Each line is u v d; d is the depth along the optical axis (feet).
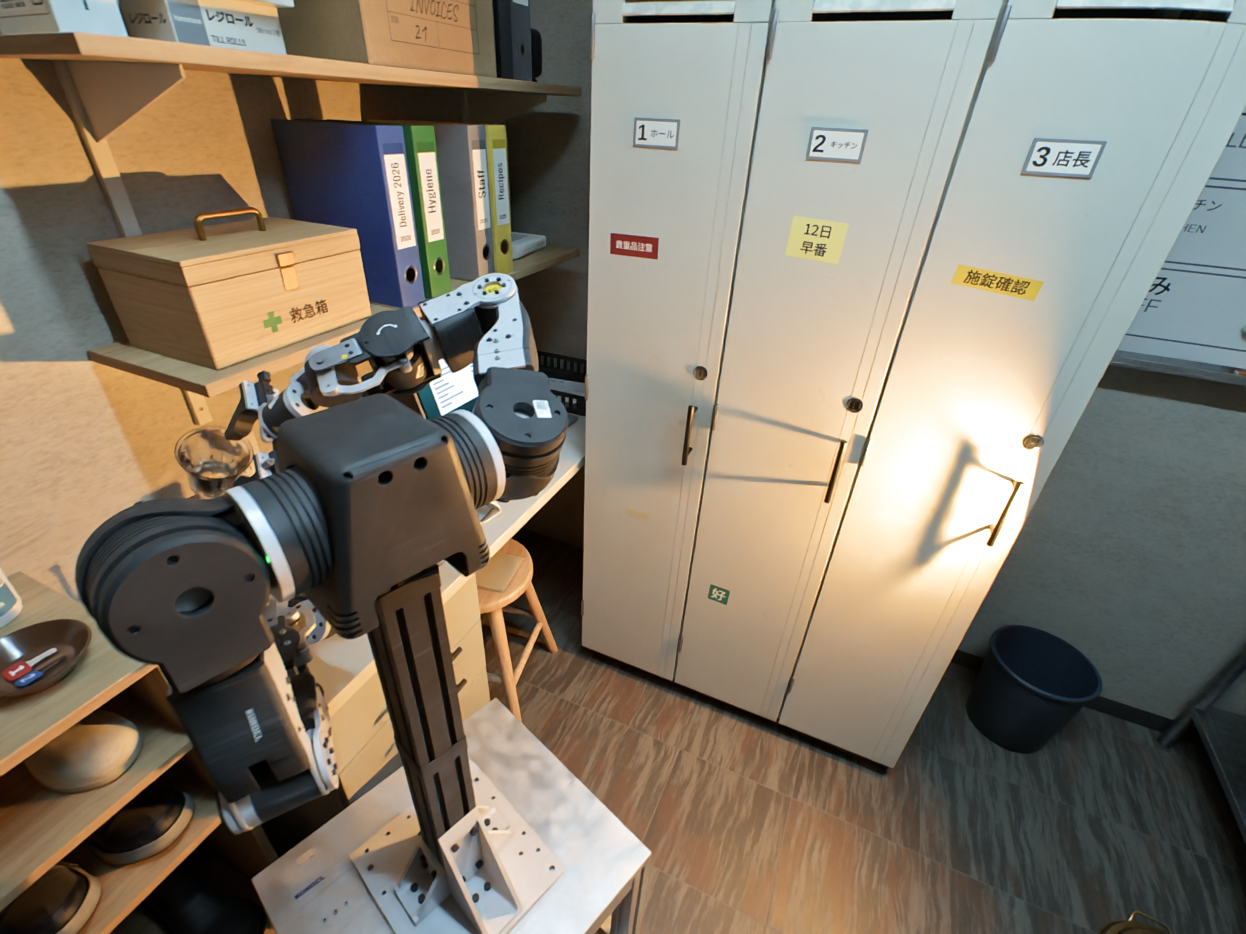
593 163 3.510
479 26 3.560
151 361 2.801
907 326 3.209
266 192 3.505
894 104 2.773
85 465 3.028
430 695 2.082
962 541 3.661
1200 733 4.911
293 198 3.574
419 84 3.436
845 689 4.652
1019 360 3.059
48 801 2.532
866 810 4.749
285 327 2.987
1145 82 2.399
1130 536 4.790
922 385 3.322
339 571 1.493
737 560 4.493
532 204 5.627
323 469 1.415
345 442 1.494
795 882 4.284
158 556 1.216
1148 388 4.266
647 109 3.240
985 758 5.181
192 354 2.754
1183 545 4.659
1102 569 5.007
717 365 3.798
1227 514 4.434
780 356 3.593
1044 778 5.046
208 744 1.440
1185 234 3.761
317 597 1.624
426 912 2.688
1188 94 2.363
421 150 3.399
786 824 4.631
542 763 3.390
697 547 4.600
